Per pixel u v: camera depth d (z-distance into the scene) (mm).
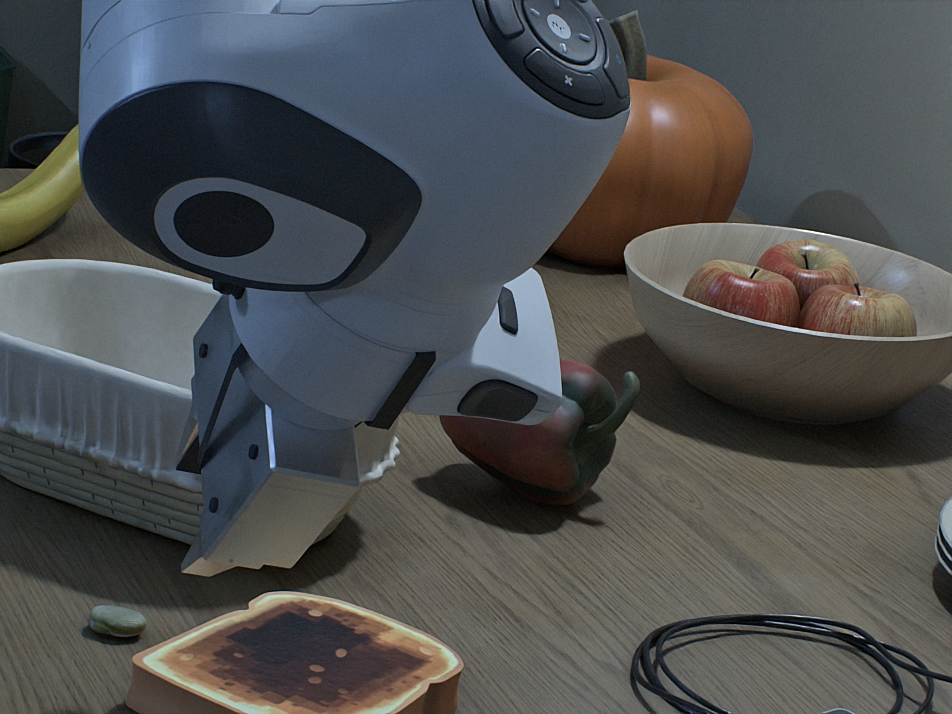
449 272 811
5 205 1557
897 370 1394
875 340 1373
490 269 813
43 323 1279
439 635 1107
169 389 1115
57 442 1151
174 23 755
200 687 983
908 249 1766
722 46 2028
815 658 1131
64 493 1189
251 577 1142
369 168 764
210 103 741
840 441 1426
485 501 1269
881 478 1374
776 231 1582
